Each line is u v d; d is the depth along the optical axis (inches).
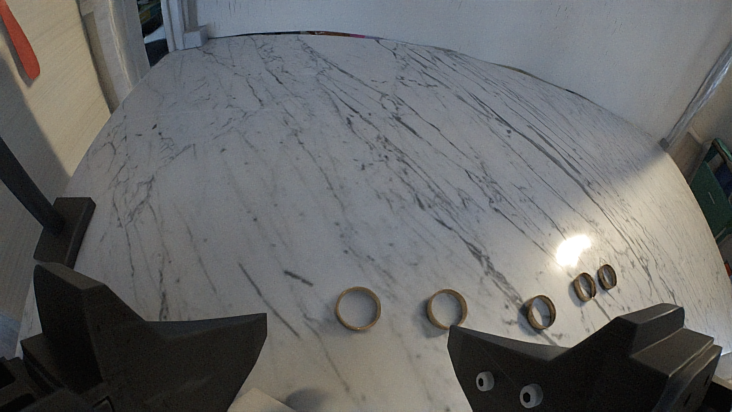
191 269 5.27
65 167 15.76
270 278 5.53
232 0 10.83
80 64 14.05
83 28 12.05
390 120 9.25
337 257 6.07
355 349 4.99
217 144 7.48
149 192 6.13
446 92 11.25
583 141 11.87
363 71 11.17
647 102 16.22
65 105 13.74
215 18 11.44
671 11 7.16
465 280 6.21
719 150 19.91
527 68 15.95
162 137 7.36
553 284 6.47
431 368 4.95
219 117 8.20
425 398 4.57
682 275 7.79
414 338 5.28
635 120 18.46
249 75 9.97
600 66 14.42
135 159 6.68
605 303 6.30
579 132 12.40
